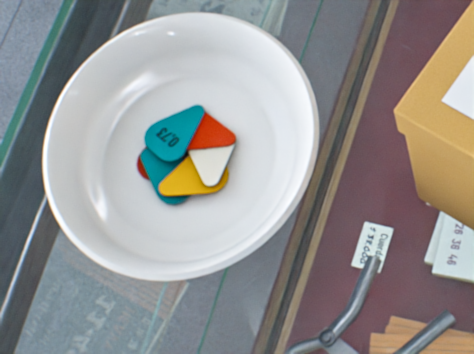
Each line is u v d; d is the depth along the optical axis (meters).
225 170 0.385
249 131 0.392
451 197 0.359
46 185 0.372
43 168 0.375
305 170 0.366
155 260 0.370
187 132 0.389
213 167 0.383
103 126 0.395
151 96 0.401
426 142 0.326
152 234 0.379
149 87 0.402
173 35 0.398
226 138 0.388
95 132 0.394
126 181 0.388
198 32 0.397
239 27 0.391
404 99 0.321
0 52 1.543
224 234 0.376
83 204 0.379
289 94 0.387
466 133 0.316
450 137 0.315
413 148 0.341
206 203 0.382
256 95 0.397
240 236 0.373
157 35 0.397
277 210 0.368
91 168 0.389
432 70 0.324
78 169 0.386
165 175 0.384
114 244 0.372
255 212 0.378
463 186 0.342
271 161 0.386
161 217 0.381
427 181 0.360
